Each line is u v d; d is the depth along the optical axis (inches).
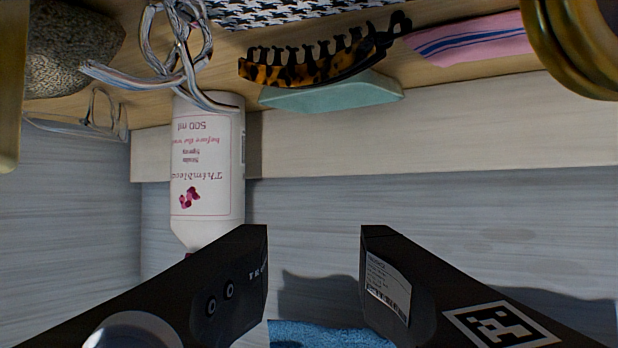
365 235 5.50
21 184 23.89
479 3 9.81
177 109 18.27
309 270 21.96
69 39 8.98
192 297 3.91
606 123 14.00
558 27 2.27
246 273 4.95
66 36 8.90
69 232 25.95
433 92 17.42
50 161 25.29
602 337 14.83
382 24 11.07
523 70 15.45
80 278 26.31
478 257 17.42
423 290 4.15
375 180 20.25
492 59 14.12
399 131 18.14
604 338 14.79
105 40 9.67
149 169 27.54
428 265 4.61
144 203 30.05
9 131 4.57
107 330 2.63
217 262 4.66
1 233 22.90
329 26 11.18
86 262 26.69
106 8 9.79
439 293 4.01
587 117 14.32
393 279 4.75
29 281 23.89
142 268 29.71
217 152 17.61
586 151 14.27
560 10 2.23
